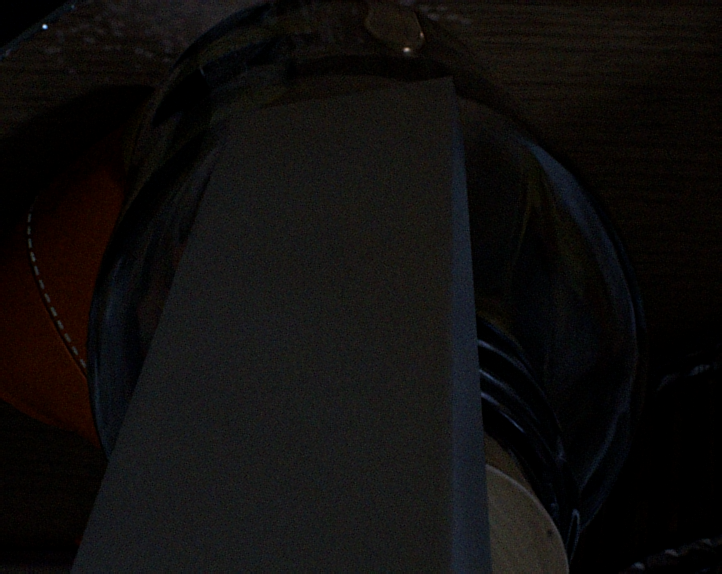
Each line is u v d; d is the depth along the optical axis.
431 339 0.077
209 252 0.091
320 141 0.102
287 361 0.078
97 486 0.473
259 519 0.067
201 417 0.075
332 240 0.089
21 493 0.480
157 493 0.070
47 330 0.368
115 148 0.356
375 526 0.065
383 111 0.104
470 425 0.079
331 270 0.086
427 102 0.104
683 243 0.388
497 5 0.351
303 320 0.082
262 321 0.082
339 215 0.092
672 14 0.347
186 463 0.072
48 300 0.365
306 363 0.078
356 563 0.063
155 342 0.083
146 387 0.079
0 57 0.280
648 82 0.359
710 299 0.399
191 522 0.068
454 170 0.096
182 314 0.085
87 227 0.357
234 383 0.077
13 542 0.496
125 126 0.353
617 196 0.381
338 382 0.076
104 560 0.067
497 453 0.094
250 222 0.093
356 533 0.065
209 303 0.085
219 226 0.094
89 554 0.067
